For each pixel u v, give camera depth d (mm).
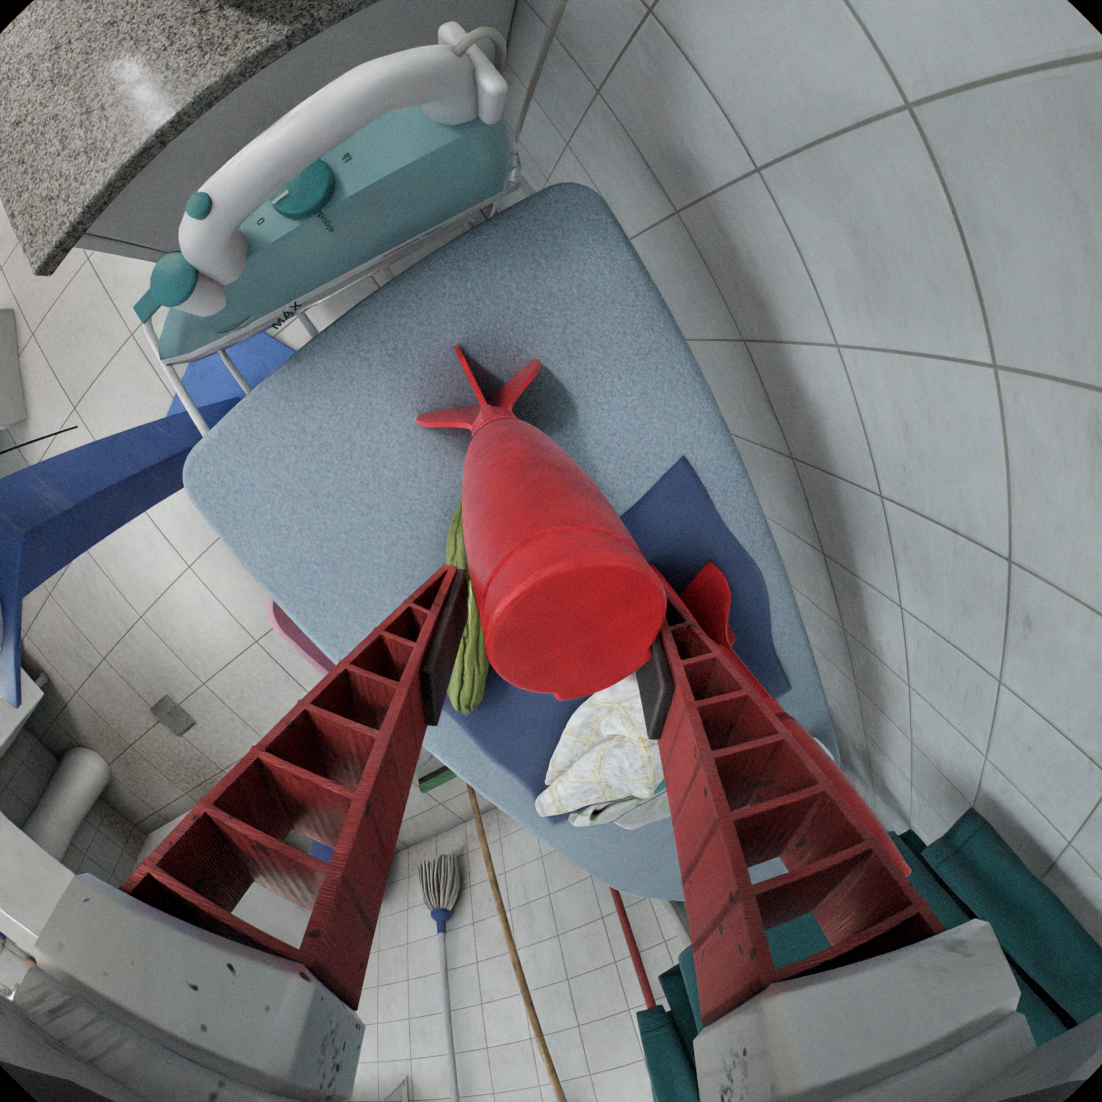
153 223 311
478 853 1569
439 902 1367
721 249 386
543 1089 752
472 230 282
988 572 285
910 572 403
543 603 62
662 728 73
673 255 473
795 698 499
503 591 62
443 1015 998
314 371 297
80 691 1242
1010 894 280
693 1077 309
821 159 211
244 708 1378
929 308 217
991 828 353
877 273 240
